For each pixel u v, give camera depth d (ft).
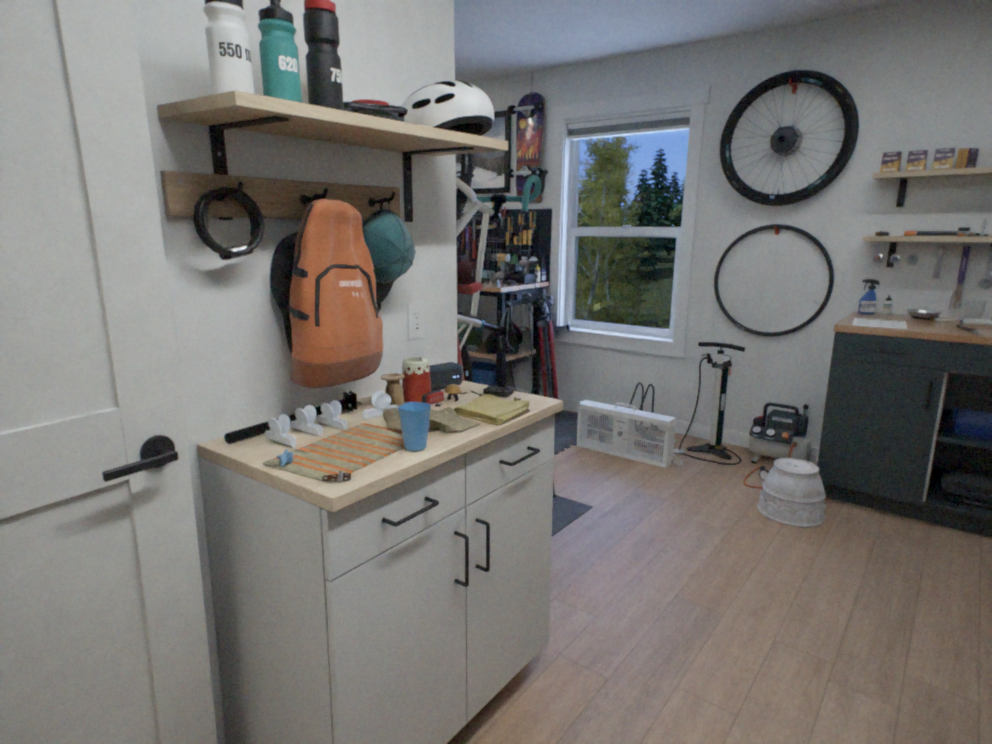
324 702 4.260
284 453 4.244
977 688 6.489
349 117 4.291
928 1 10.229
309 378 4.897
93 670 3.944
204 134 4.446
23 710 3.667
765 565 8.655
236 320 4.830
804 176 11.663
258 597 4.560
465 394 6.091
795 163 11.714
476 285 6.883
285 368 5.241
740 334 12.853
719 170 12.533
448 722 5.253
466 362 9.772
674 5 10.285
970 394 10.710
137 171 3.706
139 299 3.807
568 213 14.998
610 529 9.603
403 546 4.477
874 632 7.301
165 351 3.976
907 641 7.163
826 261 11.607
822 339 11.966
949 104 10.283
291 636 4.374
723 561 8.739
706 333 13.270
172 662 4.325
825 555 8.941
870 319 10.528
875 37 10.699
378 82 5.598
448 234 6.614
